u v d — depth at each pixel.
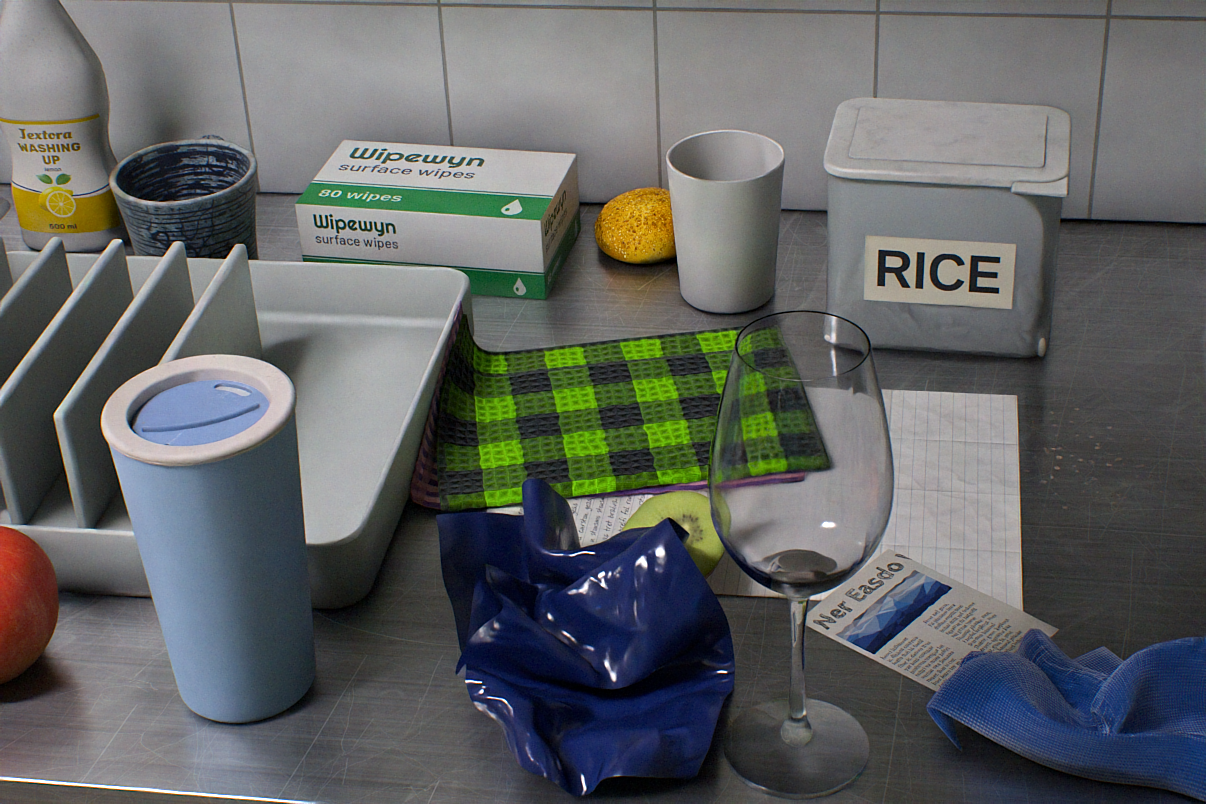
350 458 1.197
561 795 0.957
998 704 0.950
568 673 0.997
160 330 1.232
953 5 1.345
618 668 1.004
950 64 1.368
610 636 1.011
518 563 1.088
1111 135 1.377
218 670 0.984
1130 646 1.030
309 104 1.459
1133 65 1.348
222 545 0.940
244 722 1.007
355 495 1.165
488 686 0.968
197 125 1.483
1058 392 1.232
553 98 1.427
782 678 1.021
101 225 1.426
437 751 0.986
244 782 0.974
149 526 0.941
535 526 1.053
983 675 0.960
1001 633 1.042
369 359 1.291
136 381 0.965
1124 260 1.366
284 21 1.427
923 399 1.230
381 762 0.981
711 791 0.955
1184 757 0.932
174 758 0.990
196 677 0.992
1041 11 1.338
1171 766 0.935
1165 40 1.336
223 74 1.457
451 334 1.240
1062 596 1.066
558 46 1.405
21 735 1.009
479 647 1.010
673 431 1.199
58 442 1.189
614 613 1.005
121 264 1.270
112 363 1.161
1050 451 1.179
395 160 1.406
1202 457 1.168
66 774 0.984
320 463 1.194
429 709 1.012
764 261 1.313
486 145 1.455
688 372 1.254
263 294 1.334
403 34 1.418
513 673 1.020
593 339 1.308
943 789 0.949
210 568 0.946
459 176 1.381
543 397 1.236
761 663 1.031
